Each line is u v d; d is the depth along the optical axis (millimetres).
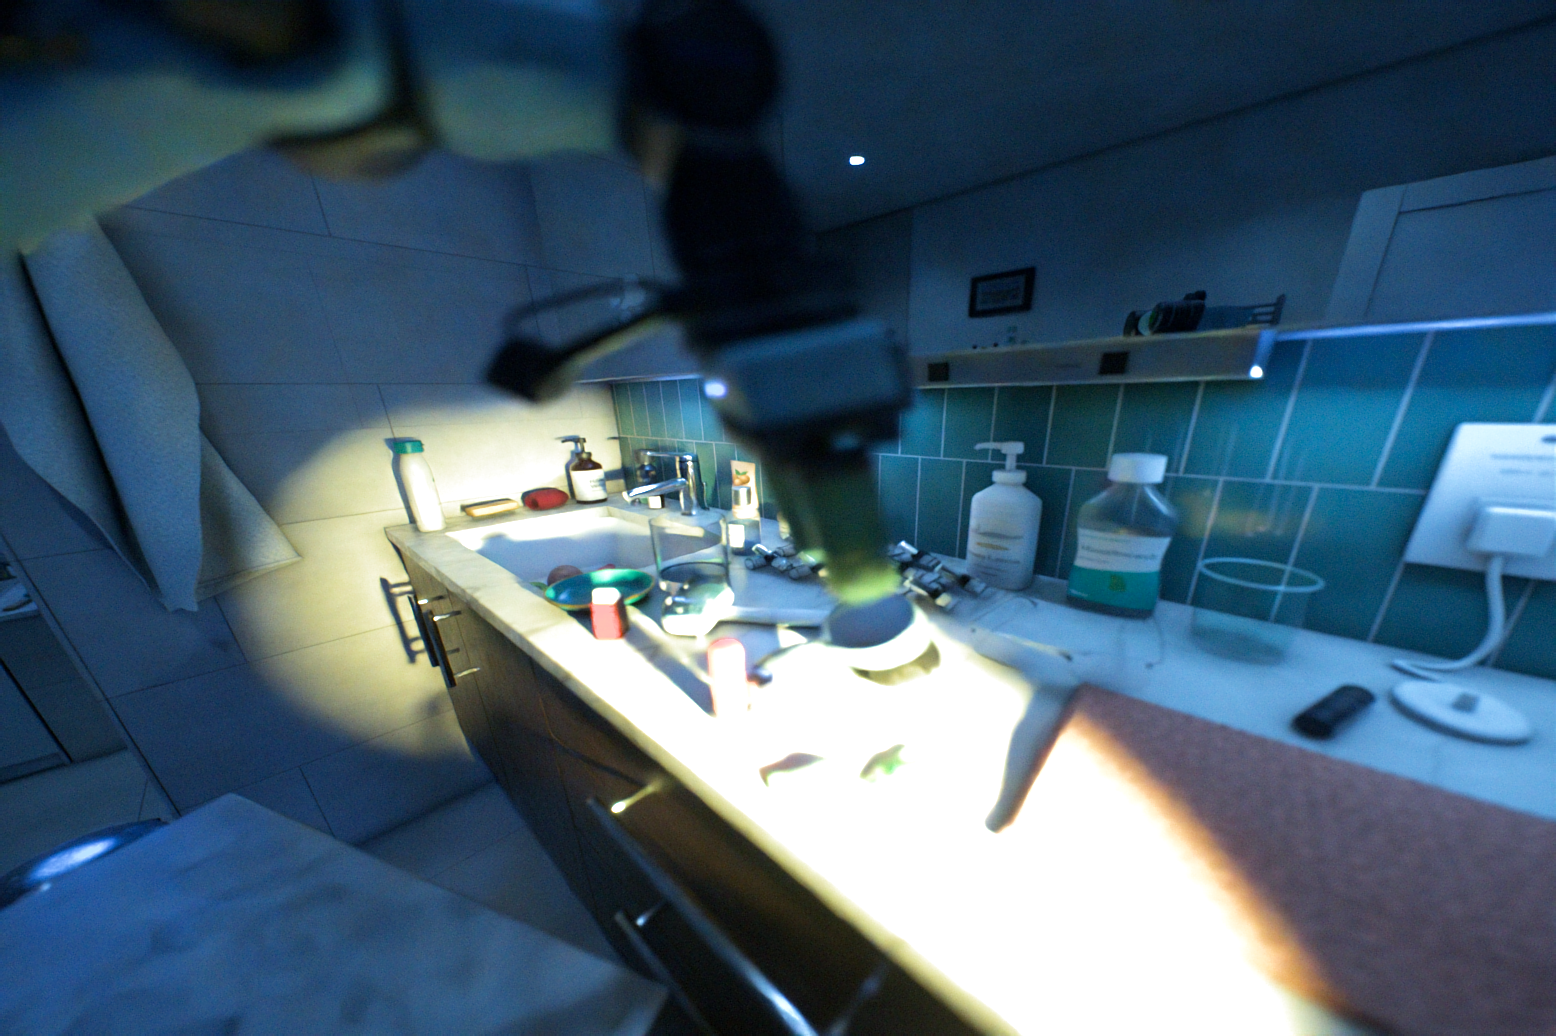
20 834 1126
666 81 135
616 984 329
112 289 665
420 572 912
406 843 1080
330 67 115
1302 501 465
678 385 1048
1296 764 307
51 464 670
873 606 427
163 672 825
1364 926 216
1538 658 400
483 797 1201
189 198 737
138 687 809
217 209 757
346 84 118
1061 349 459
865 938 268
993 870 251
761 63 141
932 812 286
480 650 746
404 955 349
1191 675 416
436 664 837
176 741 853
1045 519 625
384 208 884
